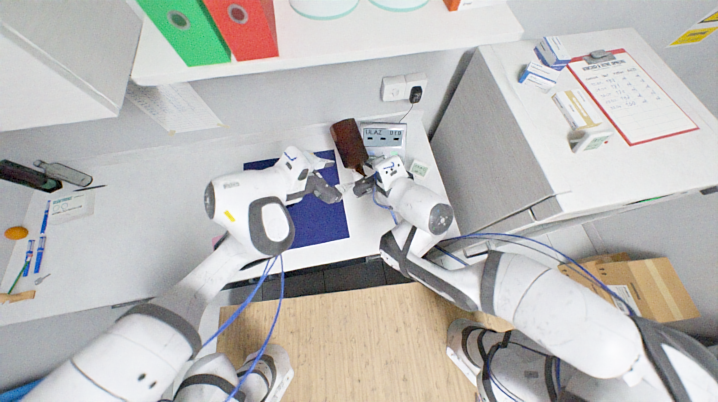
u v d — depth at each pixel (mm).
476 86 770
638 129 615
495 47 729
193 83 744
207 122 903
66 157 935
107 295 815
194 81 739
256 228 403
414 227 528
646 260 1343
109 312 1165
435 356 873
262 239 404
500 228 772
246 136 996
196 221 917
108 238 887
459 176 982
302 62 429
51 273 838
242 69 420
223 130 960
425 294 951
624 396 276
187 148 994
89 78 416
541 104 647
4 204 871
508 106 647
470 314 927
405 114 1057
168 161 1013
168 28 347
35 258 856
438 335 898
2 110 406
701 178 569
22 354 851
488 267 381
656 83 679
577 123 602
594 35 757
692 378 272
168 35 355
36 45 346
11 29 323
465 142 892
